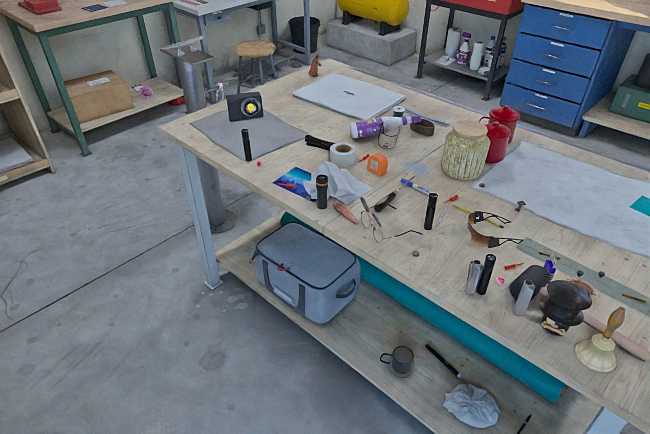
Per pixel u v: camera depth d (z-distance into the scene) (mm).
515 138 1841
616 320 998
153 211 2942
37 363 2117
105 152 3469
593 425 1122
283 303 2158
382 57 4722
